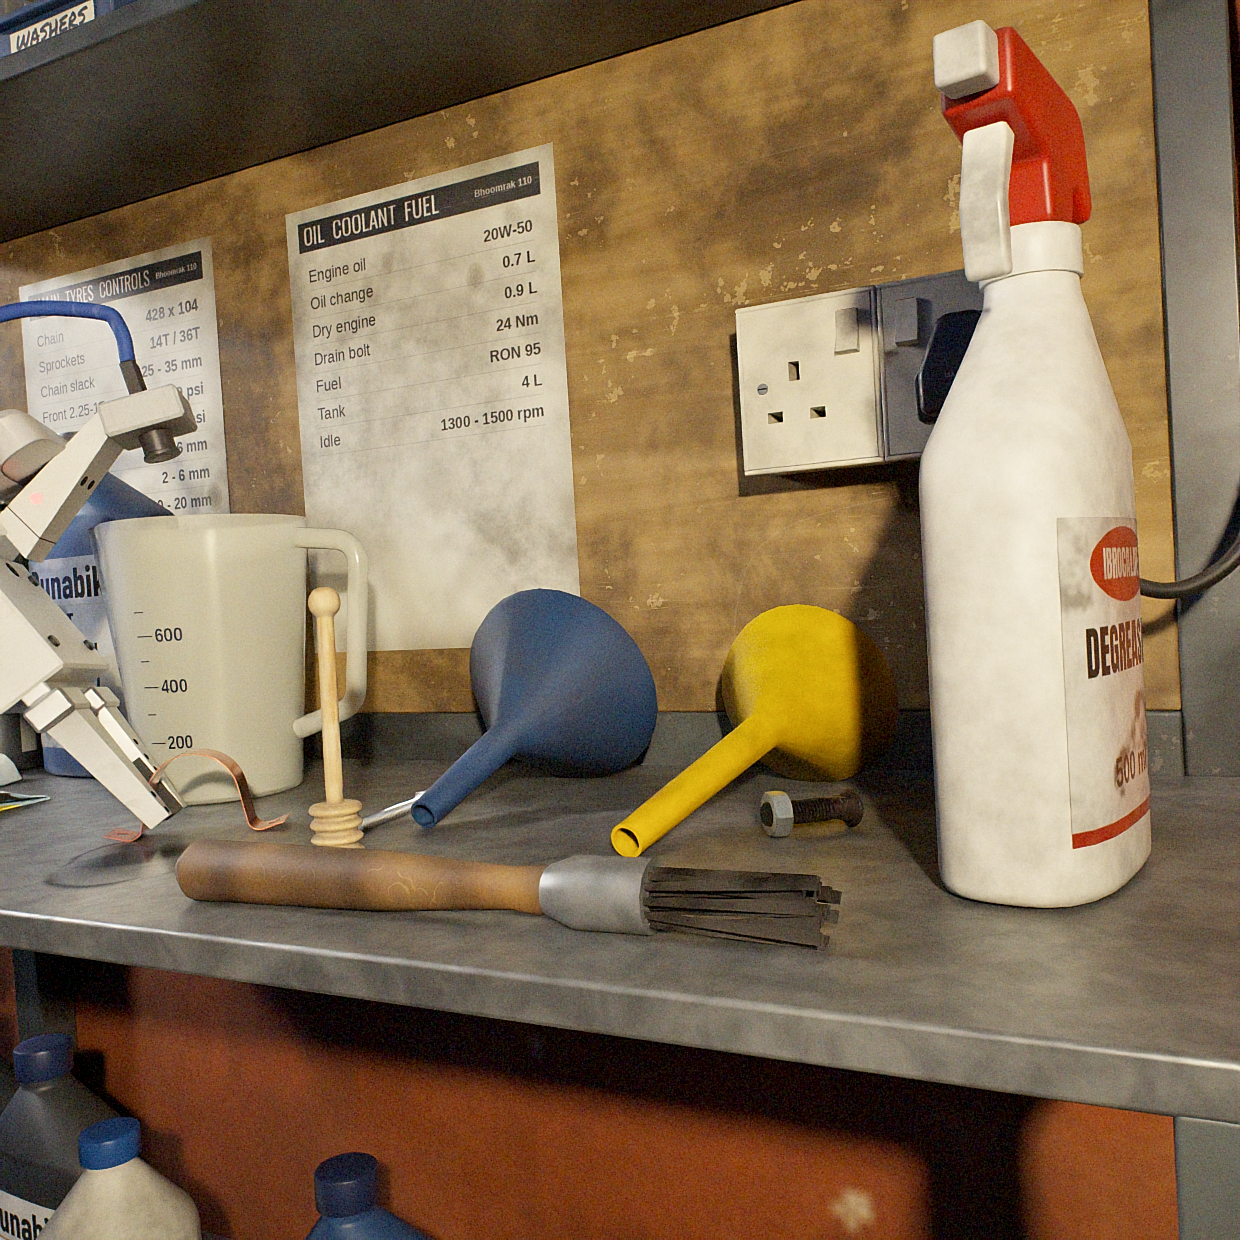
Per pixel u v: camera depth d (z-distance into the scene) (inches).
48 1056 28.36
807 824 18.46
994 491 12.99
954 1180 24.42
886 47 22.54
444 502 27.99
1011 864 13.12
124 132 27.61
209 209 31.10
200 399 31.60
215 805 23.67
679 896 12.94
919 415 20.71
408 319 28.21
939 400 19.92
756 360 22.55
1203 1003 10.15
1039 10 21.22
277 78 25.28
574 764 23.22
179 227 31.66
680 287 24.83
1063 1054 9.54
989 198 13.39
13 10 27.38
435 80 25.84
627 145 25.24
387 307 28.48
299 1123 33.13
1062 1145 23.36
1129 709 13.99
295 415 30.07
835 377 21.84
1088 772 13.05
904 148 22.48
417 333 28.10
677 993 11.22
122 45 23.41
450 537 27.96
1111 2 20.66
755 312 22.51
